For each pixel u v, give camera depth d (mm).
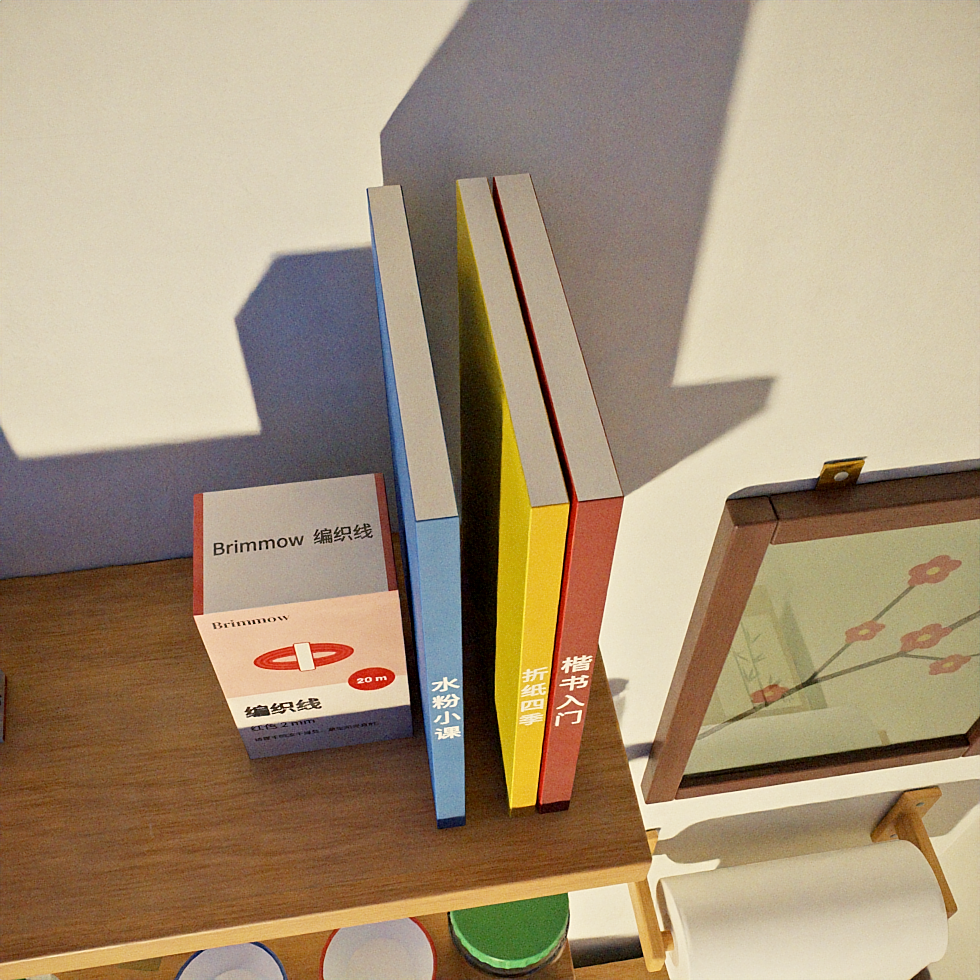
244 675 384
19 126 320
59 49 304
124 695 454
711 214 387
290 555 364
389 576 359
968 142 380
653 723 724
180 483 458
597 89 340
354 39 315
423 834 420
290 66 319
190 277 373
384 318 307
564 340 298
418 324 302
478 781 433
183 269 370
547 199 371
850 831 974
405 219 328
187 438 437
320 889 407
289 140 338
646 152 362
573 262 395
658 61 336
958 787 925
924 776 890
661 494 518
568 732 369
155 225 355
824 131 367
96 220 350
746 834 936
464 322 367
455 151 350
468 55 325
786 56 342
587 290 407
